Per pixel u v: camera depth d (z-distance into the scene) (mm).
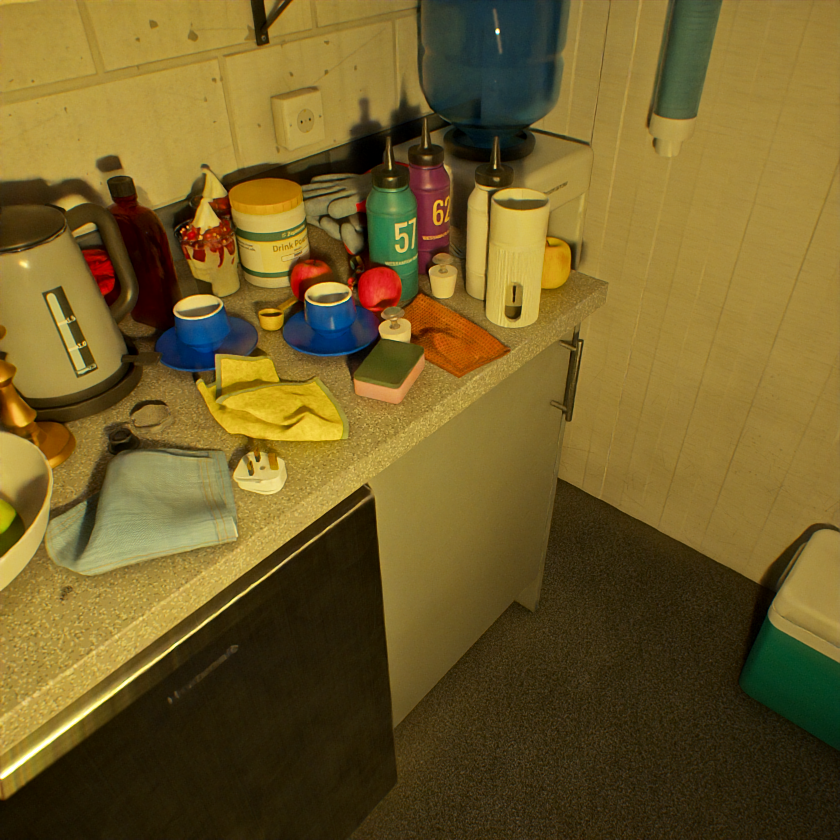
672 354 1657
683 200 1459
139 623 661
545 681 1617
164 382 942
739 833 1373
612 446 1928
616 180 1534
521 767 1468
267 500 778
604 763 1475
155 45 1039
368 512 888
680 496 1856
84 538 726
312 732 1024
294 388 919
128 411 895
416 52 1437
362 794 1278
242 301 1106
